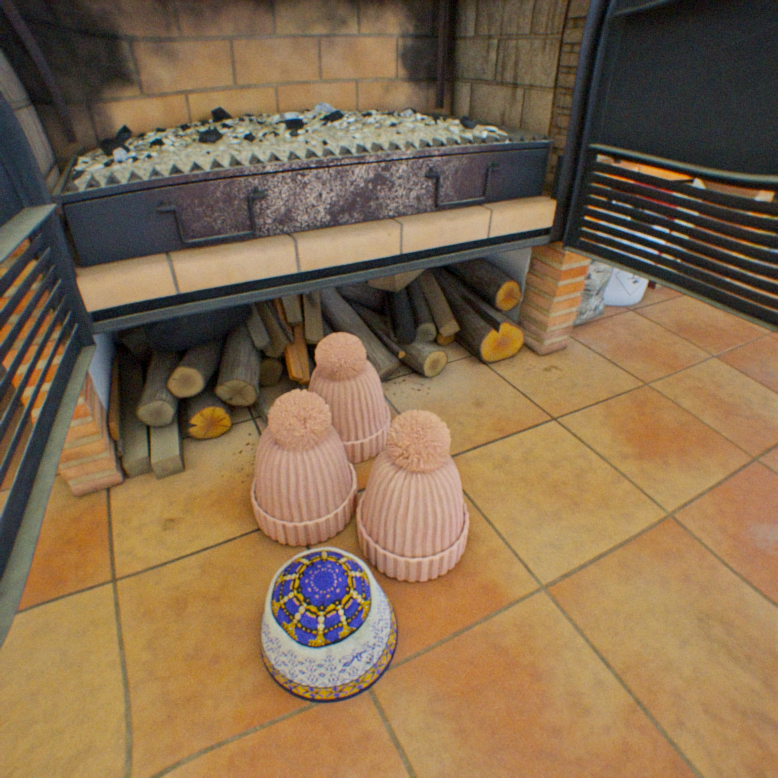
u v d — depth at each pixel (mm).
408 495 703
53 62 933
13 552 428
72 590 756
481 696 634
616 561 804
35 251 583
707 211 813
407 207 956
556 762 561
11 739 596
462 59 1260
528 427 1095
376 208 927
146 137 921
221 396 1042
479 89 1240
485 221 1010
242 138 830
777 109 709
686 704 612
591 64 907
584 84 927
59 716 606
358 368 910
